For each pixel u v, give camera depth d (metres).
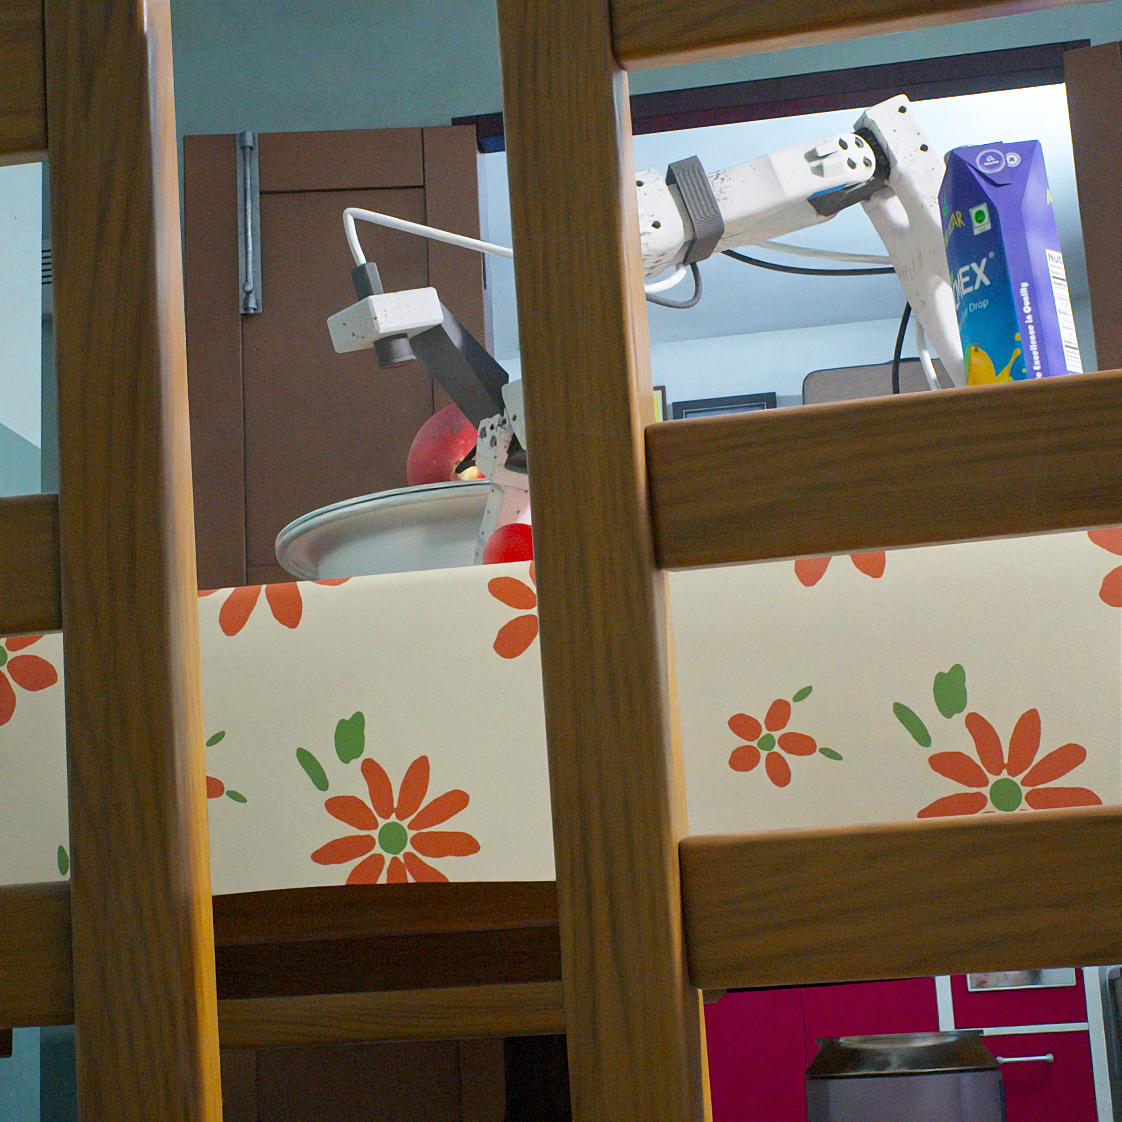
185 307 3.466
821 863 0.551
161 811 0.588
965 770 0.684
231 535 3.216
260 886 0.717
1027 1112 5.240
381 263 3.328
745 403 6.419
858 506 0.558
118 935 0.585
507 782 0.712
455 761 0.717
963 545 0.706
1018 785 0.678
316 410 3.272
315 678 0.734
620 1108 0.547
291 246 3.331
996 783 0.680
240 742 0.732
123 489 0.603
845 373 6.165
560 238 0.580
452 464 1.049
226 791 0.728
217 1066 0.604
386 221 0.923
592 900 0.555
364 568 1.070
